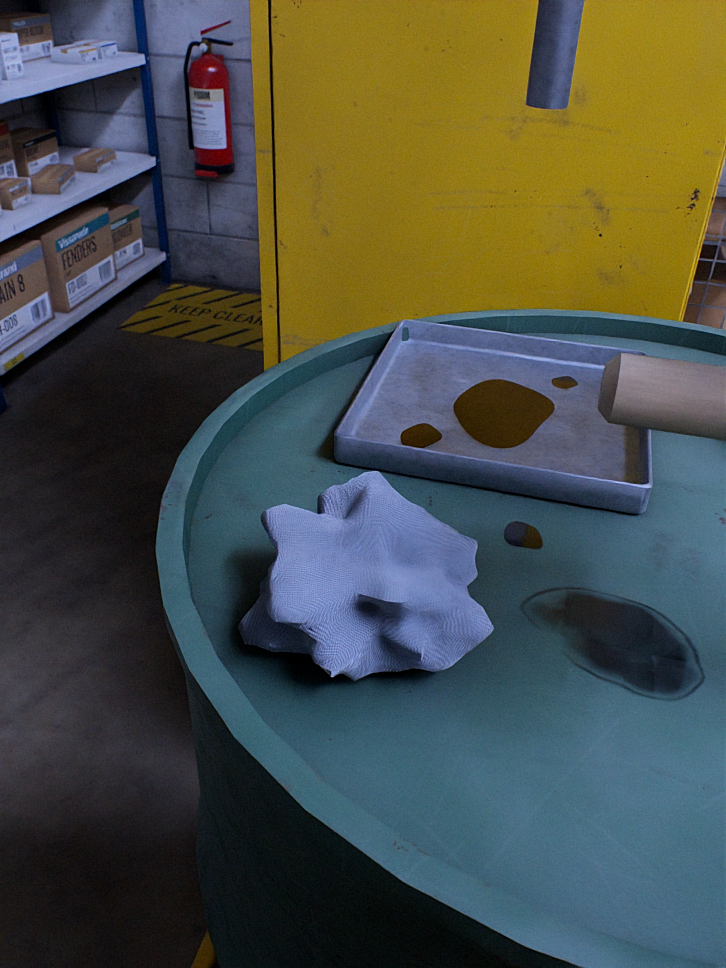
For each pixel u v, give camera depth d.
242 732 0.343
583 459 0.552
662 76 0.759
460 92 0.810
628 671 0.400
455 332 0.685
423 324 0.689
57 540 2.080
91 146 3.352
